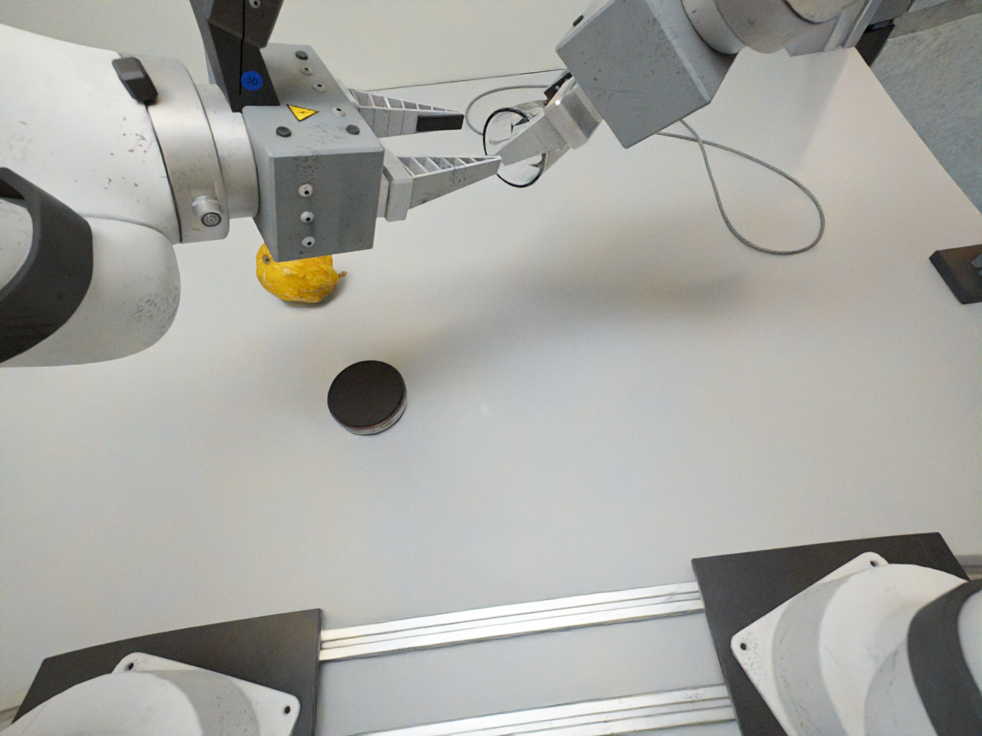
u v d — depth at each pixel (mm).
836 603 325
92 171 216
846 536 441
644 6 238
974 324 531
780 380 510
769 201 620
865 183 626
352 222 283
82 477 492
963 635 115
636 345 535
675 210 620
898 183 623
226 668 389
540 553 443
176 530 465
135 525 469
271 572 445
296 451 495
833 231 594
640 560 437
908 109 1071
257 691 377
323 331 559
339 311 570
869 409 493
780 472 468
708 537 444
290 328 562
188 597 439
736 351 527
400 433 499
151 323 231
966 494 454
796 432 485
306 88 272
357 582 438
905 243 582
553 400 509
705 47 257
